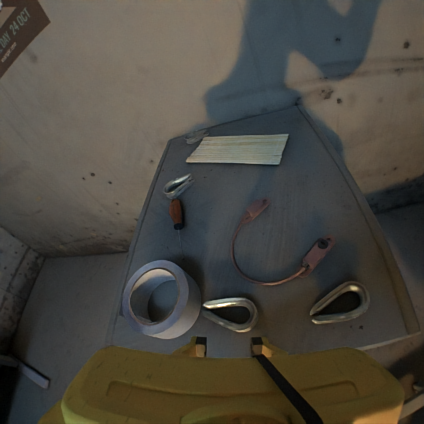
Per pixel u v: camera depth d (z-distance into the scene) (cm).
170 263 28.4
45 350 101.8
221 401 8.1
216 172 46.1
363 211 27.4
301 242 28.3
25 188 93.3
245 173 42.5
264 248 29.9
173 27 42.4
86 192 93.6
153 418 6.5
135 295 27.7
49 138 68.8
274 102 57.6
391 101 50.1
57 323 115.4
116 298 32.4
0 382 88.2
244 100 58.0
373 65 43.3
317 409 5.9
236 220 35.3
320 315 19.8
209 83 54.5
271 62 48.4
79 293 128.4
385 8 30.5
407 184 76.4
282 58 47.1
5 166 80.3
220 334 23.6
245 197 38.1
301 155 40.4
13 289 132.3
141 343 25.6
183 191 45.4
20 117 60.2
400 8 29.1
